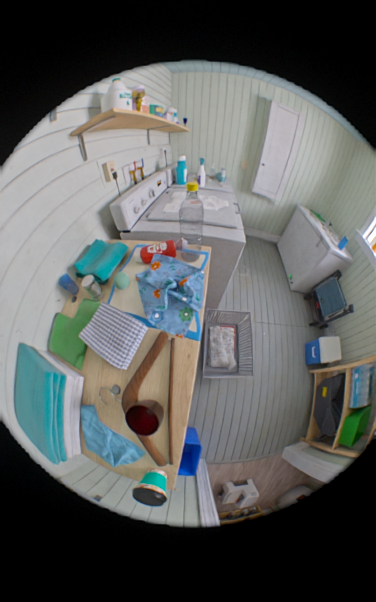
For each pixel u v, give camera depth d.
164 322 0.398
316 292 1.268
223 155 1.066
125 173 0.574
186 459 0.566
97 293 0.395
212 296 1.073
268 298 1.483
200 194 0.807
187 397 0.296
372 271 0.543
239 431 0.787
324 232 0.941
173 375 0.325
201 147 1.011
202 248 0.563
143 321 0.397
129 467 0.145
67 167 0.211
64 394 0.185
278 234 1.890
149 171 0.844
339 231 1.014
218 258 0.704
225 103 0.421
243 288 1.540
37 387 0.122
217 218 0.633
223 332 1.217
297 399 0.886
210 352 1.144
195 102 0.448
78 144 0.178
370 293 0.579
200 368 1.108
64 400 0.177
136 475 0.128
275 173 1.009
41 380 0.136
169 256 0.490
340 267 0.935
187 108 0.532
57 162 0.152
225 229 0.621
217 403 0.945
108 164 0.389
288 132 0.485
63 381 0.196
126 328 0.317
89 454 0.132
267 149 0.781
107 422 0.228
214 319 1.237
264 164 0.956
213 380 1.054
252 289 1.537
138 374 0.308
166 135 0.788
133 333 0.316
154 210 0.670
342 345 0.894
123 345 0.295
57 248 0.337
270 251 1.912
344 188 0.662
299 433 0.648
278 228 1.795
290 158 0.762
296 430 0.682
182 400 0.291
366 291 0.641
